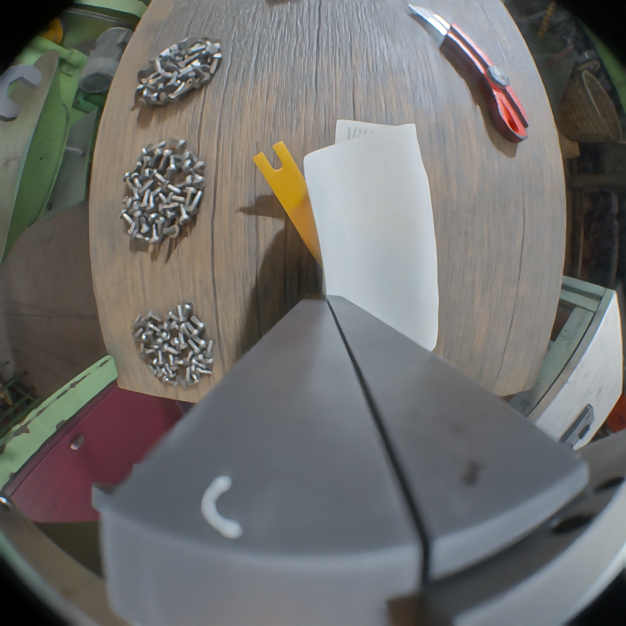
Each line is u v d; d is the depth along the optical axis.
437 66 0.104
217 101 0.120
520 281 0.158
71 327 1.054
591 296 0.165
